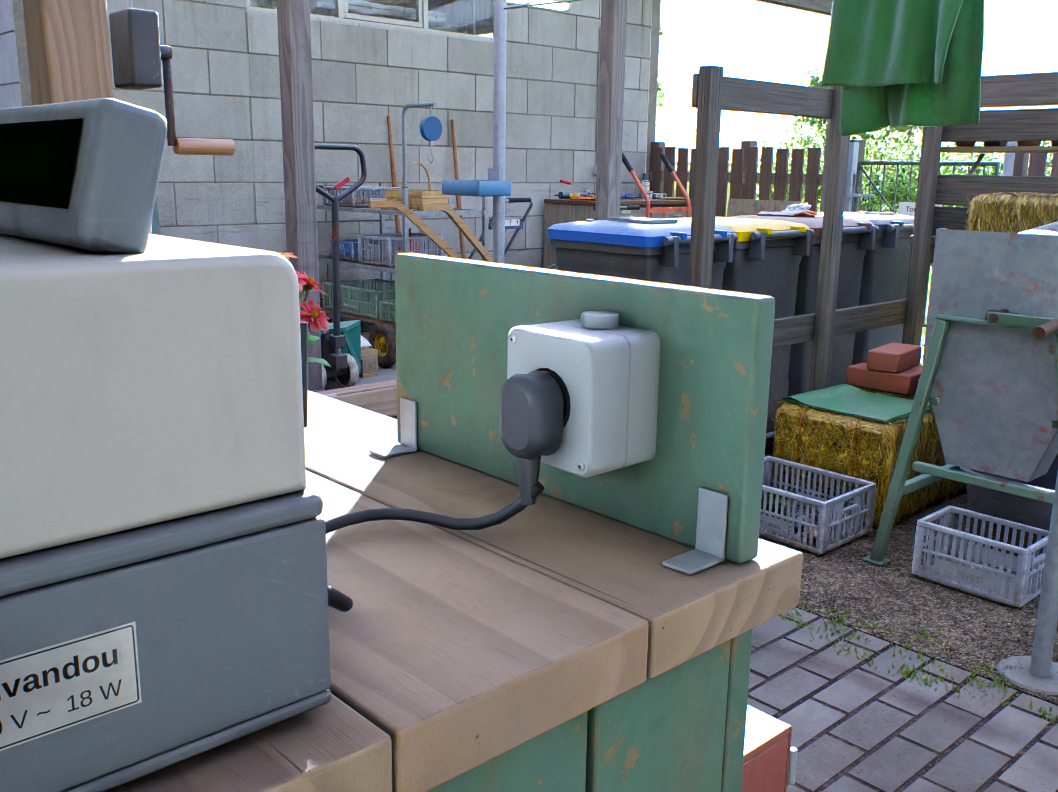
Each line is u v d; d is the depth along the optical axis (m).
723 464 0.553
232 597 0.358
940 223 4.109
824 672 2.283
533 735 0.444
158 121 0.331
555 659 0.448
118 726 0.337
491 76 7.173
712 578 0.539
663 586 0.528
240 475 0.356
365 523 0.614
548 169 7.698
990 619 2.565
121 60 1.503
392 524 0.613
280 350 0.358
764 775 0.697
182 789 0.351
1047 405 2.535
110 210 0.325
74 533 0.320
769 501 3.071
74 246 0.332
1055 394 2.517
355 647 0.456
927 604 2.649
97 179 0.321
